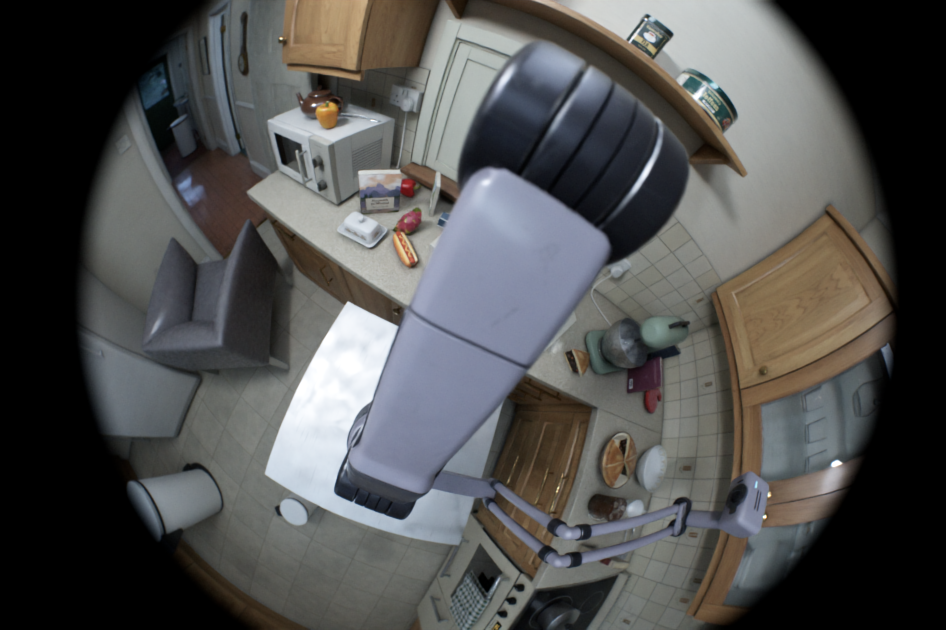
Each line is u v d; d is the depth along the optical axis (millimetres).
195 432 442
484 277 70
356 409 469
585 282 71
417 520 379
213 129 977
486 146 56
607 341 770
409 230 751
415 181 938
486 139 54
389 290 659
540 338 78
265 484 605
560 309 74
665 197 52
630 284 956
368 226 660
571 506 533
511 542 610
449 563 652
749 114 207
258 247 776
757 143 249
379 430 98
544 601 276
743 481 96
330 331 527
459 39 423
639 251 806
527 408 1293
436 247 72
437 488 312
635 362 763
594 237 65
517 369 83
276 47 307
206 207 1014
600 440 690
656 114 411
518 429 1241
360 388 498
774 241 397
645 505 594
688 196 543
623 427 758
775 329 353
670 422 821
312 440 381
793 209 261
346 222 635
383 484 113
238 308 589
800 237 274
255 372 907
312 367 464
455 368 82
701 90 209
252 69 362
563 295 72
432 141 794
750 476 91
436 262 71
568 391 741
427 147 820
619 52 270
